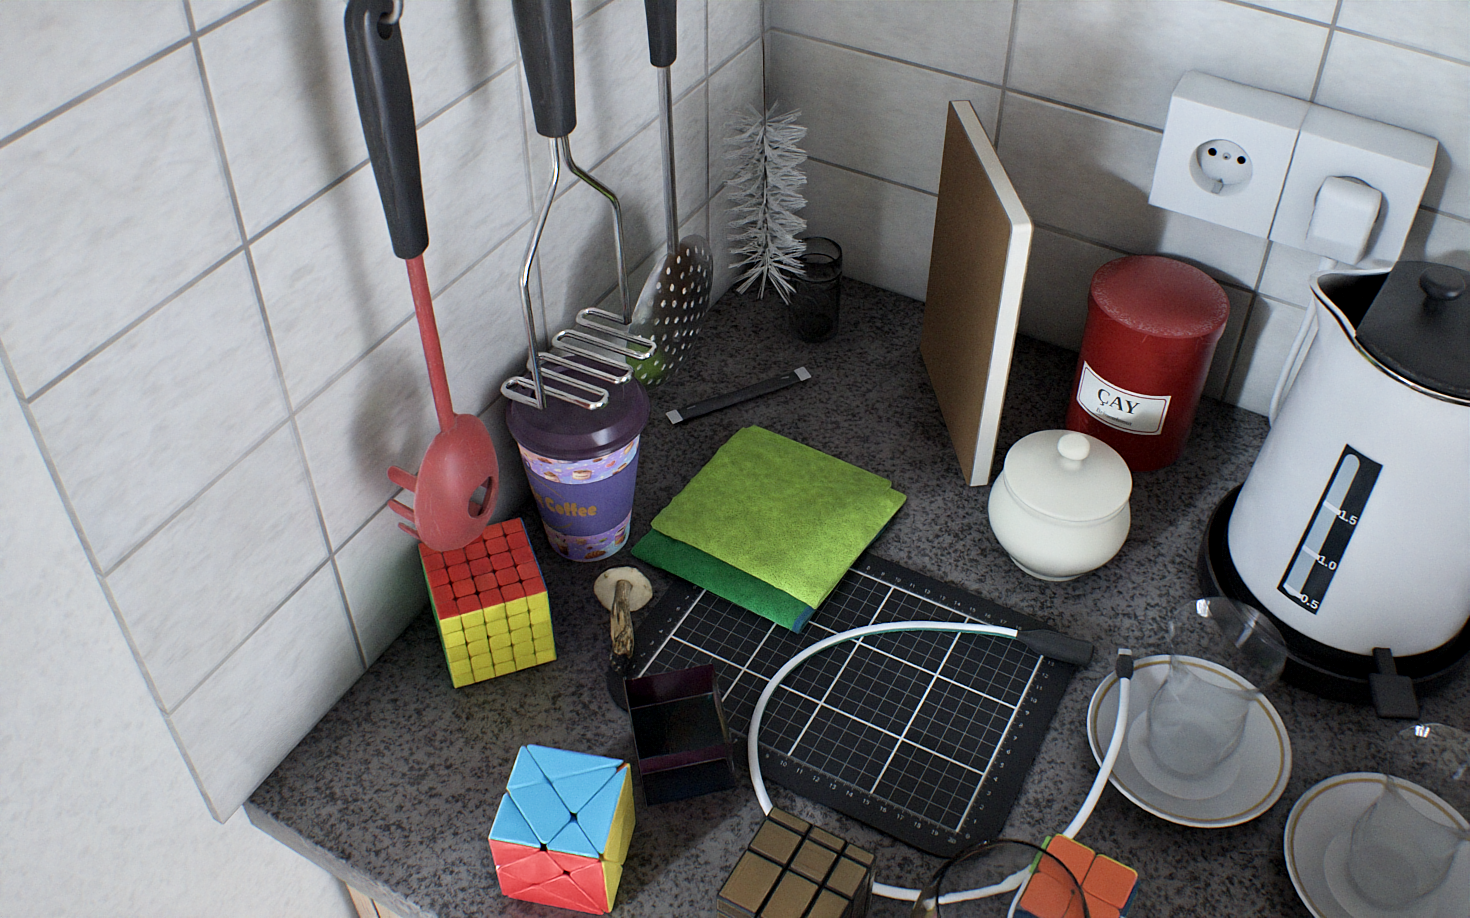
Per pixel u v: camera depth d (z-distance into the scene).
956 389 0.903
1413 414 0.661
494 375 0.785
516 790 0.639
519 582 0.739
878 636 0.789
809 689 0.758
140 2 0.472
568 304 0.836
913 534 0.857
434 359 0.616
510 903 0.653
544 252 0.791
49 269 0.474
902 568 0.830
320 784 0.701
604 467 0.770
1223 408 0.961
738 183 0.872
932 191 0.982
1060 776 0.720
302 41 0.555
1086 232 0.939
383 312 0.670
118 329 0.515
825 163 1.014
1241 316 0.917
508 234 0.750
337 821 0.684
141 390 0.536
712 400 0.941
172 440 0.562
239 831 0.706
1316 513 0.723
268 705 0.684
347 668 0.741
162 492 0.566
